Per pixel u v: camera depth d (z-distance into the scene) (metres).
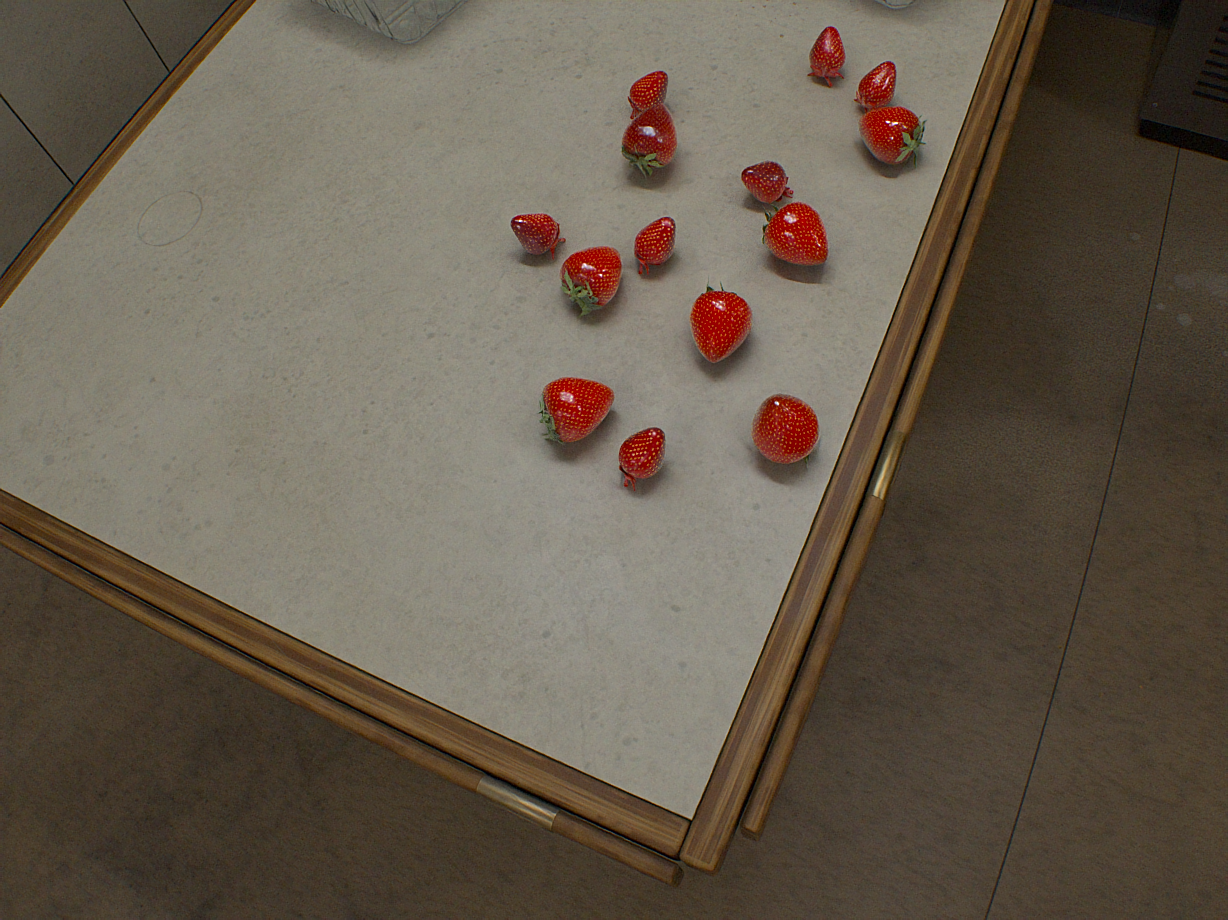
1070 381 1.440
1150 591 1.275
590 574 0.604
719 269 0.698
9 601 1.543
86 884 1.303
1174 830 1.132
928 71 0.761
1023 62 0.760
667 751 0.547
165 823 1.331
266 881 1.274
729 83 0.785
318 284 0.750
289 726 1.373
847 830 1.199
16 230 1.758
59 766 1.394
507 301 0.713
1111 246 1.541
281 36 0.911
